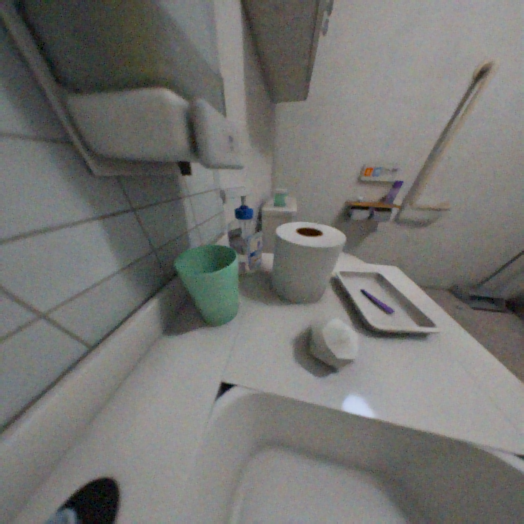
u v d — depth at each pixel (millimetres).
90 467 105
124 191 137
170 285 198
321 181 1102
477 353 176
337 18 701
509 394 143
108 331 138
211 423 126
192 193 233
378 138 913
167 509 93
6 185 80
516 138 813
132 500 95
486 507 121
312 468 178
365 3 666
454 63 713
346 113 876
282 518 152
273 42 418
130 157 106
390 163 971
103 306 132
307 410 142
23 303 90
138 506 93
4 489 84
